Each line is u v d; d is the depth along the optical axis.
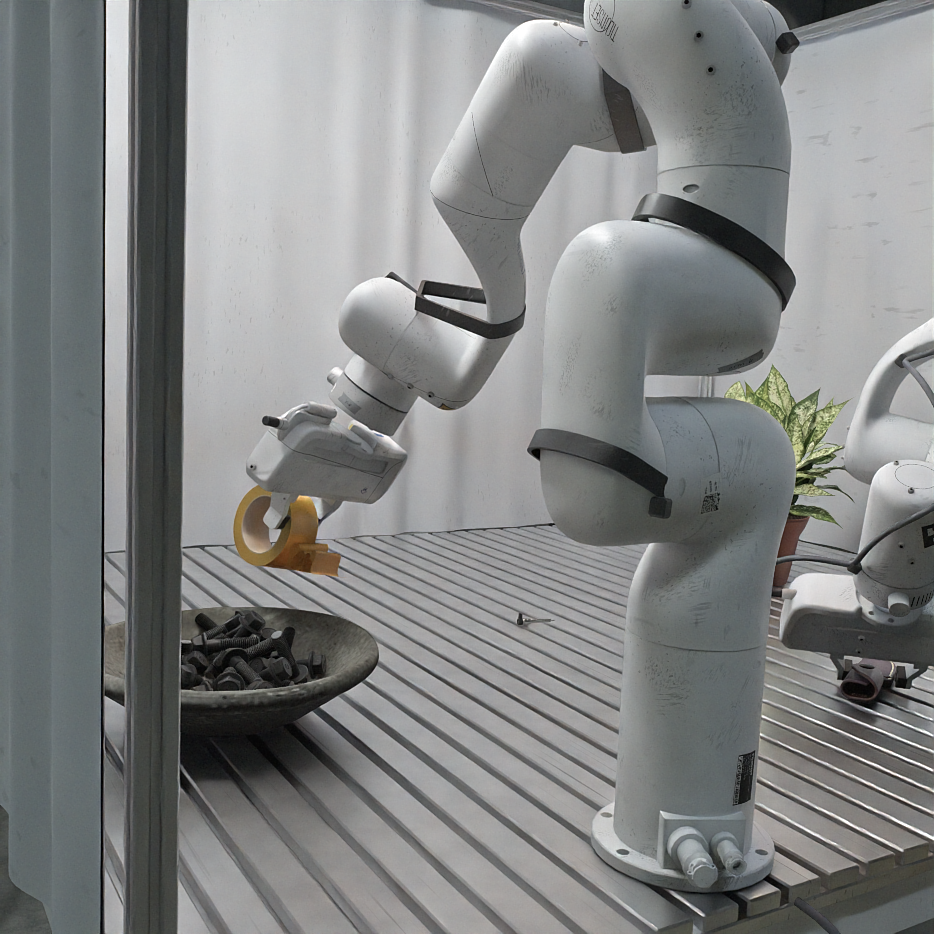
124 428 1.617
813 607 1.042
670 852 0.671
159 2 0.425
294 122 1.689
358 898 0.649
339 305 1.763
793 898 0.688
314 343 1.754
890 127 1.807
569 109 0.776
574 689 1.063
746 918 0.668
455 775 0.839
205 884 0.657
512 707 1.002
